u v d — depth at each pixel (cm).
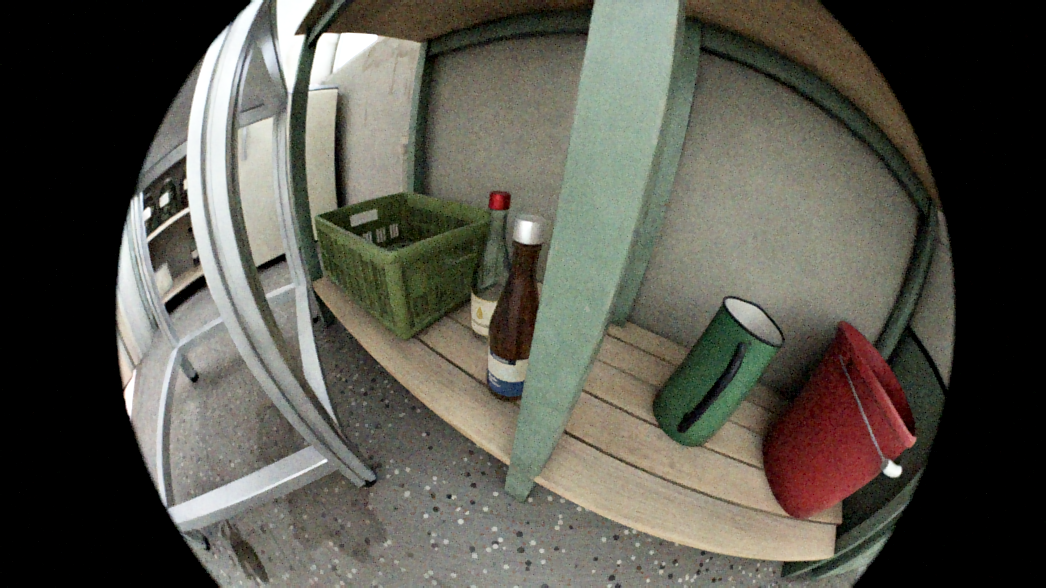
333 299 47.8
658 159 10.1
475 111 53.8
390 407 47.0
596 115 9.0
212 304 50.3
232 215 8.1
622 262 11.7
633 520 23.1
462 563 25.8
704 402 23.6
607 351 48.4
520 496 34.6
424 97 54.3
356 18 19.2
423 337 44.0
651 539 31.0
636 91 7.6
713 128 32.1
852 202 19.3
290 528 18.6
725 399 26.5
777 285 37.4
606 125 9.0
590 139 9.7
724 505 23.2
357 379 50.2
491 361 32.6
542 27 31.7
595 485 27.1
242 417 29.5
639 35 6.0
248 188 53.3
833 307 29.8
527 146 52.7
